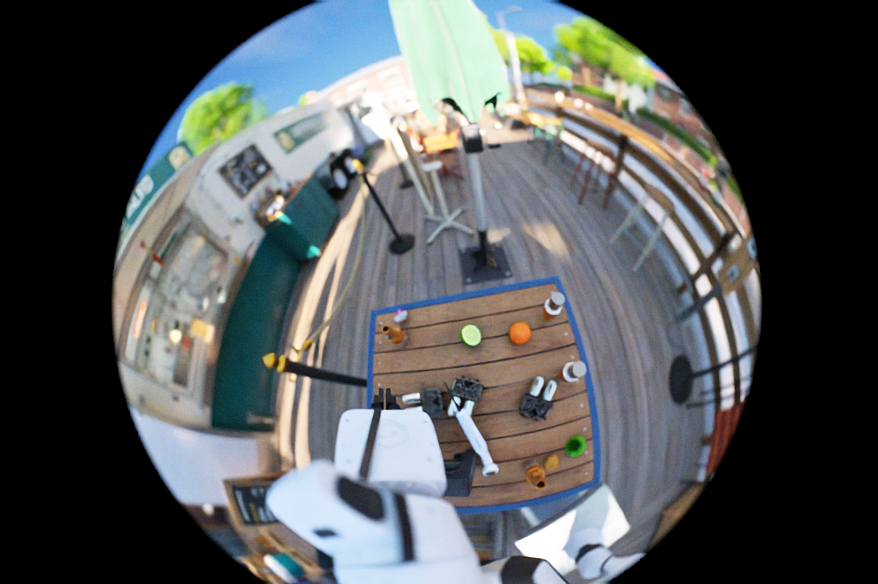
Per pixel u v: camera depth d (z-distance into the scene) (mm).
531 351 492
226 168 865
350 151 3232
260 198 1426
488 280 1464
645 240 1189
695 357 555
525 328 471
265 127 1186
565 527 249
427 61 284
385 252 1934
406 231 2005
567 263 1352
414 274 1689
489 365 508
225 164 825
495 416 440
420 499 76
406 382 544
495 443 406
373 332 651
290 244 1926
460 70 323
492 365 506
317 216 2115
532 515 549
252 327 1430
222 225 1031
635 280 1090
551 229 1544
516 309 560
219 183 850
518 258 1494
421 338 597
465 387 473
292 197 1641
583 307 1165
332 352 1546
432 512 68
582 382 408
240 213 1245
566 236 1469
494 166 2297
